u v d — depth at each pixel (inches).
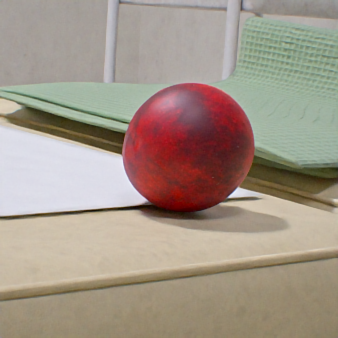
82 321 15.88
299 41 41.87
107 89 38.33
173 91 19.72
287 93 41.15
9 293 15.20
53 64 97.36
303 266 18.90
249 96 39.91
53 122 36.73
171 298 16.95
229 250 18.26
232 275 17.87
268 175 27.46
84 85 39.44
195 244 18.09
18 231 17.90
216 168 19.38
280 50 42.74
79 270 16.30
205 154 19.21
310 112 35.60
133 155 19.66
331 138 27.91
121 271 16.69
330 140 27.62
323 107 37.83
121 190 22.16
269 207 21.90
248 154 19.92
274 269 18.47
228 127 19.43
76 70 99.01
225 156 19.39
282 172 27.41
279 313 18.41
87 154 27.25
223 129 19.35
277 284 18.38
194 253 17.80
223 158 19.38
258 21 44.07
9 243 16.98
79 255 16.68
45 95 35.50
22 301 15.39
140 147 19.49
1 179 22.48
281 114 34.03
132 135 19.71
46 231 18.07
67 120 36.47
